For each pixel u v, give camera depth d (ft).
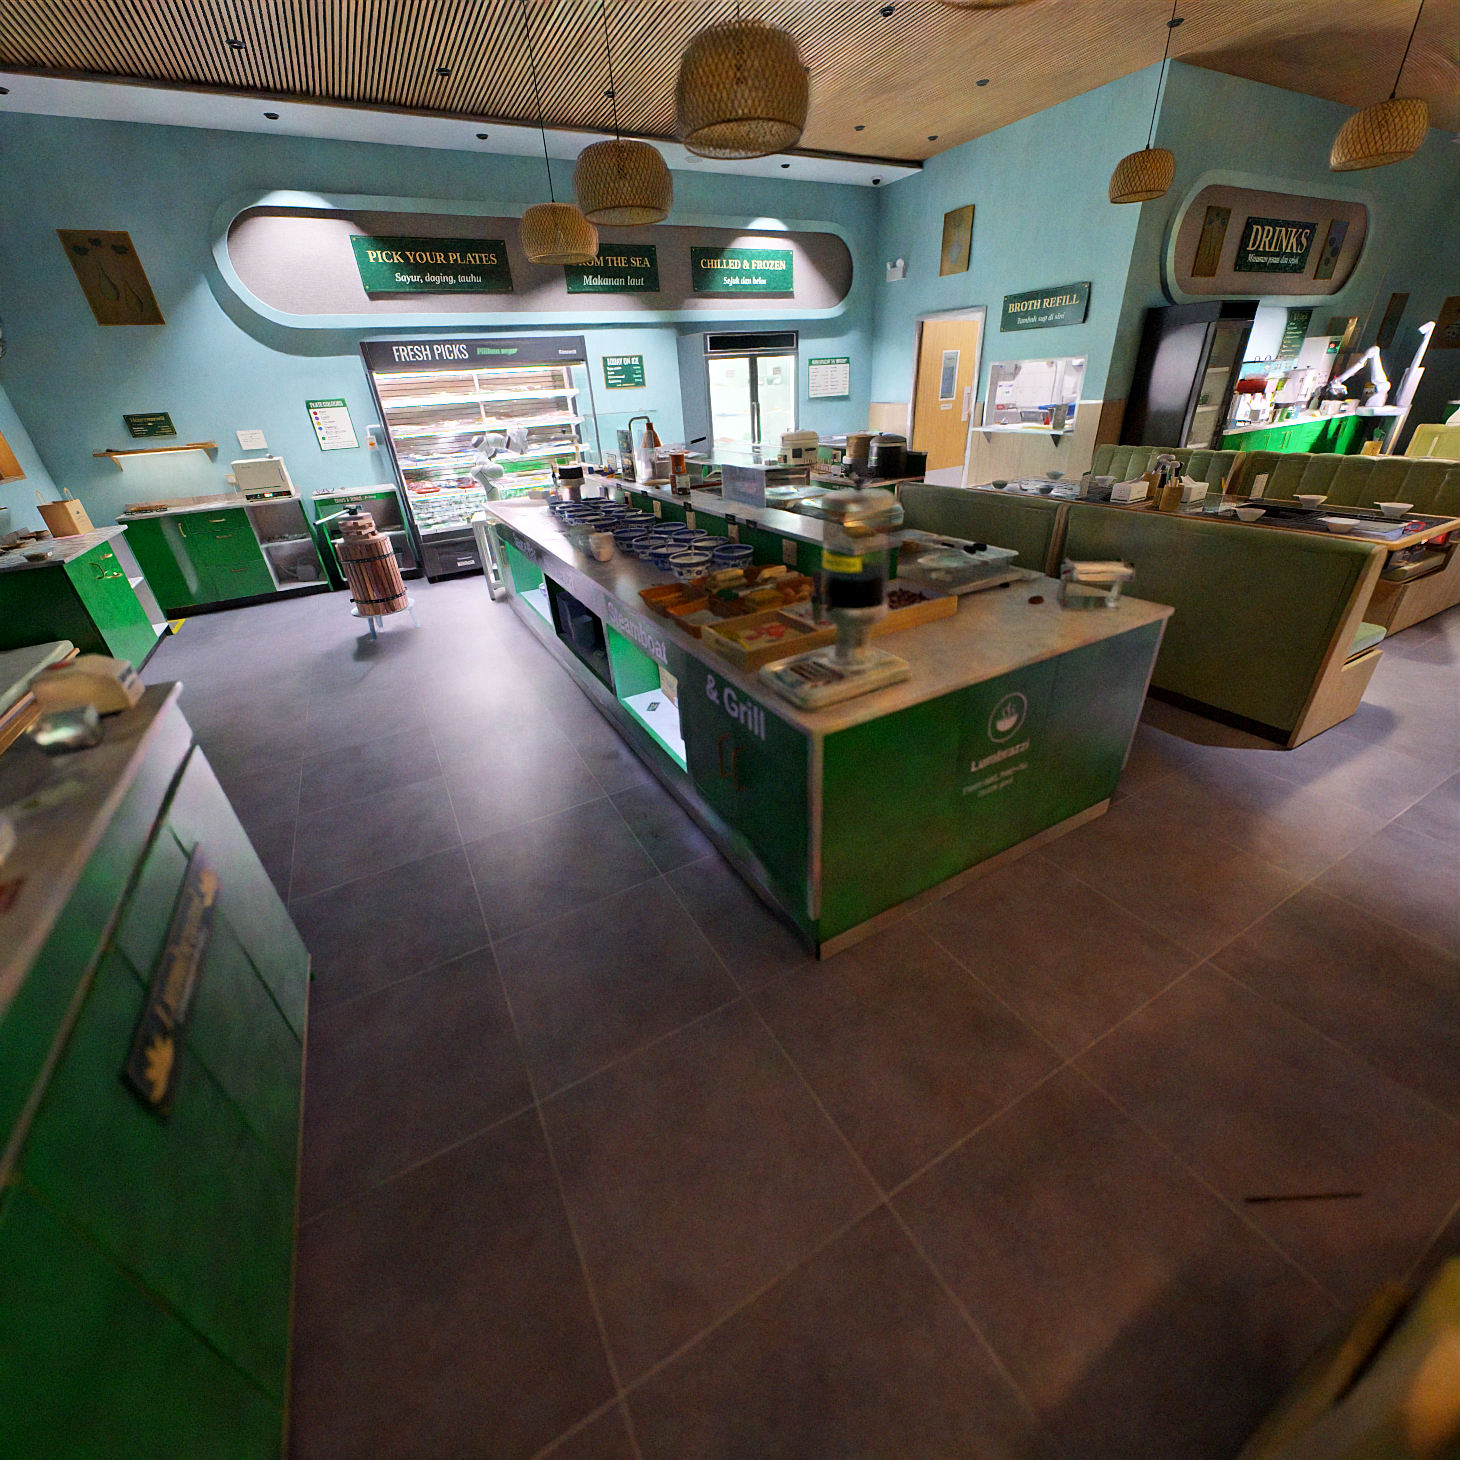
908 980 6.023
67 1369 2.213
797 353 23.046
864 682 5.311
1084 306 19.071
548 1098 5.208
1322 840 7.402
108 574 13.886
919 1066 5.273
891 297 25.353
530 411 21.184
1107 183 17.728
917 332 24.728
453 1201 4.577
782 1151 4.752
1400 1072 5.008
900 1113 4.948
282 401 18.407
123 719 4.352
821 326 25.456
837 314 25.378
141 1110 3.043
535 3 11.998
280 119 15.467
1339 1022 5.406
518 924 6.937
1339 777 8.457
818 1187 4.528
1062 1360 3.672
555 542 11.509
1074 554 11.140
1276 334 22.426
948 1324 3.839
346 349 18.642
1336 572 8.121
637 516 11.252
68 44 12.372
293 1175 4.429
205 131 15.695
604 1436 3.506
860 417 27.990
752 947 6.477
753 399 22.927
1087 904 6.736
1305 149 19.425
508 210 19.036
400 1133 5.024
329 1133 5.054
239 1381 3.128
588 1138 4.912
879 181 23.040
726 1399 3.608
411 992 6.217
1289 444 21.680
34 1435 2.022
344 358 18.700
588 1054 5.534
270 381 18.110
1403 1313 3.021
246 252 16.855
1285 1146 4.591
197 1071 3.636
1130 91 16.684
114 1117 2.845
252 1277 3.528
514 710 11.638
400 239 18.186
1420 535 9.614
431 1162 4.820
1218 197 18.432
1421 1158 4.474
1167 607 6.827
